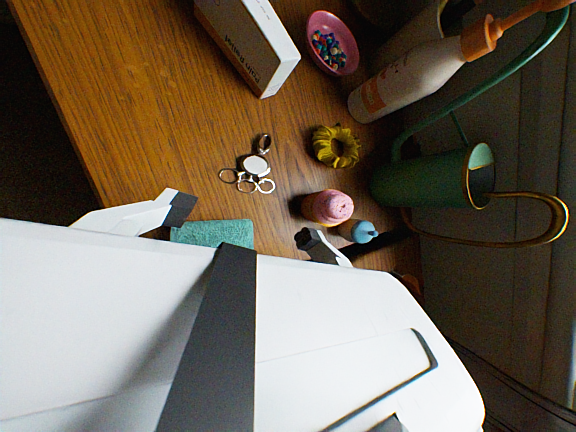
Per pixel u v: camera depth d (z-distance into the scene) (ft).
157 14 0.477
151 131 0.486
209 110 0.554
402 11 1.023
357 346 0.194
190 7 0.512
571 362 0.788
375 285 0.313
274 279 0.199
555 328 0.793
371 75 0.901
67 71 0.404
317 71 0.750
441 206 0.781
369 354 0.194
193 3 0.515
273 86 0.582
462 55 0.539
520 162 0.808
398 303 0.305
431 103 1.032
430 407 0.171
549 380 0.858
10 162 1.792
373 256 0.980
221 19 0.472
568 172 0.656
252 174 0.615
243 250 0.211
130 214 0.196
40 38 0.382
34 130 1.855
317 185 0.790
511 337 1.025
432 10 0.646
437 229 1.197
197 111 0.538
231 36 0.495
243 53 0.515
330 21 0.698
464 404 0.197
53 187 1.945
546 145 0.719
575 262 0.699
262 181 0.638
